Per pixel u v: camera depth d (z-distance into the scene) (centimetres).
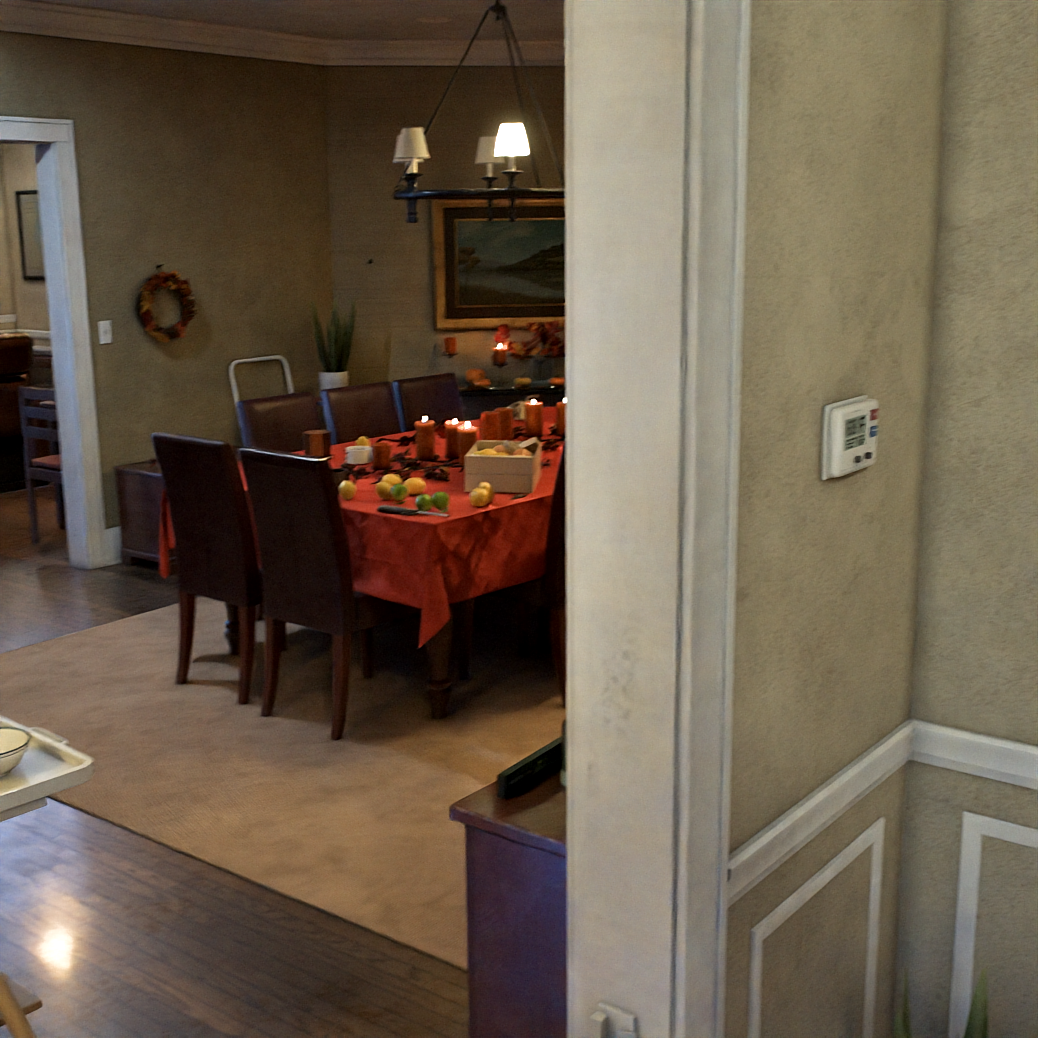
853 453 189.4
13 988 262.5
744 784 181.5
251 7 656.5
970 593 218.0
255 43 740.1
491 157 598.6
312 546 461.3
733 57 151.9
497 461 496.4
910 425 212.0
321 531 455.6
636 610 163.6
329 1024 304.6
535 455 504.5
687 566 158.9
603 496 163.5
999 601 215.3
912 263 204.3
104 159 679.0
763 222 165.8
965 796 224.8
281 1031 302.1
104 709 500.1
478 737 469.2
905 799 231.5
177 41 702.3
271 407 595.4
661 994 172.1
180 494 506.1
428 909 353.4
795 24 165.8
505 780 224.1
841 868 211.7
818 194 176.6
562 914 214.2
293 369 797.9
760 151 163.0
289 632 590.2
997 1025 228.8
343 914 351.3
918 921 234.3
